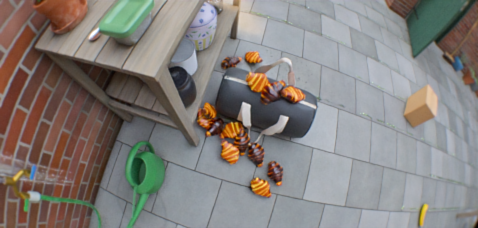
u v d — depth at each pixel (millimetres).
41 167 479
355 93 1161
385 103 1143
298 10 1435
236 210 899
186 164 979
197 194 924
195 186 938
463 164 910
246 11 1395
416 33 1328
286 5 1451
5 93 295
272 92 800
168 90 425
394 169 961
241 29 1318
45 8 268
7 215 276
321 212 887
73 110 629
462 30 992
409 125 1082
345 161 992
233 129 995
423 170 941
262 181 895
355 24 1437
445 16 776
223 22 946
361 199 902
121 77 818
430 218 773
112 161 963
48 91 477
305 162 992
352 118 1092
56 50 348
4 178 249
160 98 455
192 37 757
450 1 656
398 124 1083
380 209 867
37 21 343
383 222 830
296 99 791
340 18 1446
